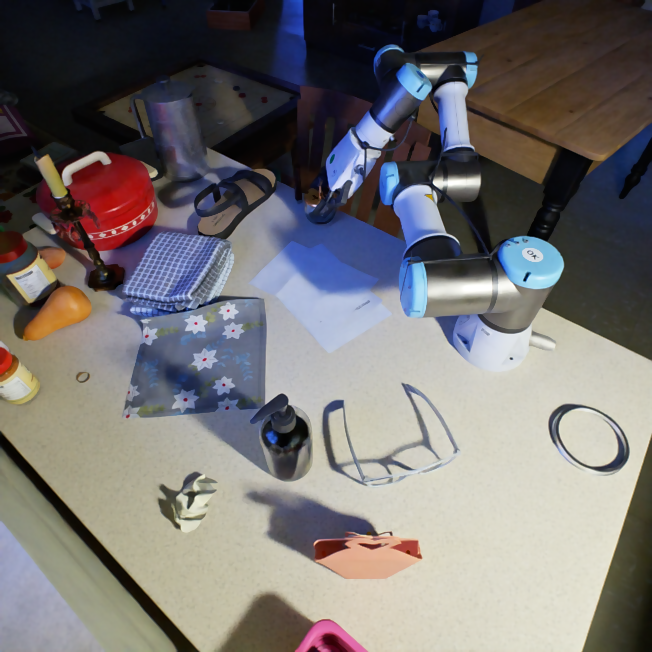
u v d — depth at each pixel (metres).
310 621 0.517
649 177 2.405
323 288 0.847
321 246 0.923
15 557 0.378
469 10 2.767
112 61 3.297
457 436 0.664
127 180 0.866
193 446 0.650
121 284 0.852
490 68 1.466
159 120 0.944
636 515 1.305
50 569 0.397
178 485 0.615
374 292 0.844
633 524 1.289
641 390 0.715
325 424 0.674
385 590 0.538
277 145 1.786
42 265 0.774
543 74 1.442
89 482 0.616
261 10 3.934
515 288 0.611
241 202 0.944
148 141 0.998
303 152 1.427
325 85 3.064
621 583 1.194
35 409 0.685
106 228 0.855
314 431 0.667
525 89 1.371
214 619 0.518
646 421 0.681
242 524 0.584
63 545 0.508
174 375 0.725
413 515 0.593
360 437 0.662
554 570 0.552
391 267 0.887
